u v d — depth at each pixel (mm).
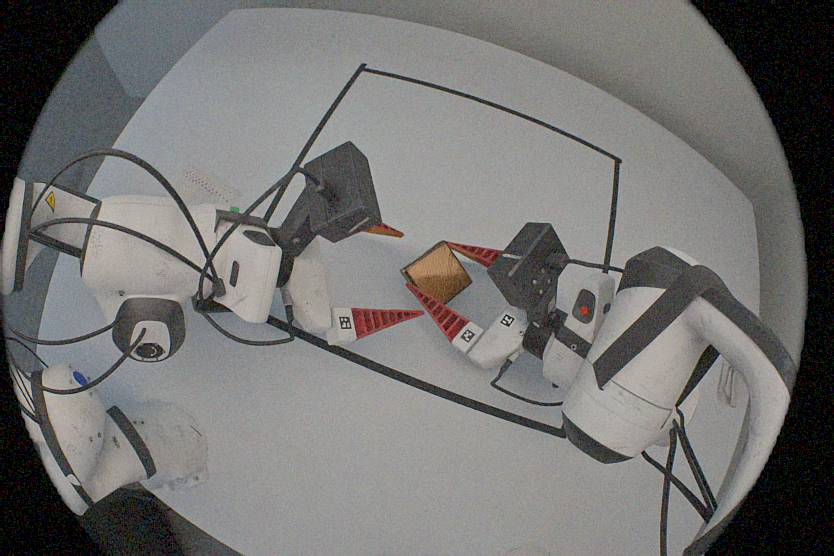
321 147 701
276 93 744
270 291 281
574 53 784
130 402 557
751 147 602
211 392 574
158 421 456
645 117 765
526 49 853
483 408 579
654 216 682
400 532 520
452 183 683
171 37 1146
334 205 267
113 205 221
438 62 775
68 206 236
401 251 646
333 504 531
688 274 192
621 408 221
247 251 274
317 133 710
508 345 401
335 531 517
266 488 533
